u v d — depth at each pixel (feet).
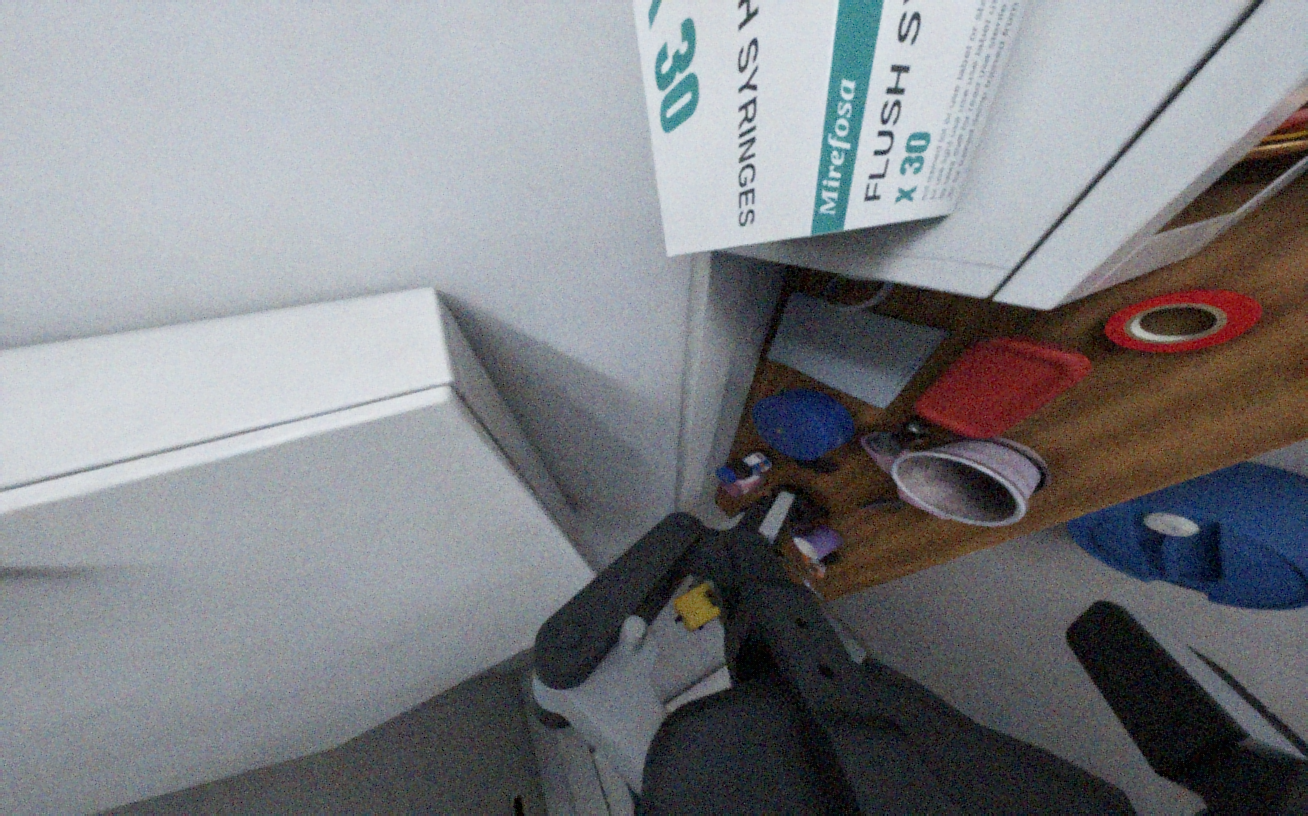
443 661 1.634
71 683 0.639
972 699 5.997
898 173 0.547
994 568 4.535
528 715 7.901
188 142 0.786
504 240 1.229
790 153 0.498
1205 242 0.810
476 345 1.482
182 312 0.991
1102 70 0.464
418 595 1.008
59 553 0.453
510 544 1.032
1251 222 0.811
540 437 2.138
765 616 0.209
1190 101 0.427
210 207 0.871
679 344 2.077
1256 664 2.916
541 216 1.225
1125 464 1.177
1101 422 1.180
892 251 0.784
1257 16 0.376
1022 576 4.268
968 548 1.832
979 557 4.647
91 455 0.457
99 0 0.632
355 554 0.734
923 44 0.450
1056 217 0.560
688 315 1.903
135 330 0.944
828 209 0.523
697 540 0.304
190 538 0.525
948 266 0.708
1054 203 0.552
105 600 0.538
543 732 7.639
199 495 0.480
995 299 0.673
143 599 0.570
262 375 0.643
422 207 1.059
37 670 0.580
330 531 0.649
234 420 0.512
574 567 1.471
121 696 0.734
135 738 0.888
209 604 0.648
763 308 2.185
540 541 1.114
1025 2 0.485
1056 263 0.583
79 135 0.721
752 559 0.274
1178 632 3.251
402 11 0.785
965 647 5.589
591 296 1.558
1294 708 2.846
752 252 1.143
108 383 0.652
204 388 0.610
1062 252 0.572
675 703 7.659
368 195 0.985
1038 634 4.435
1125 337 1.015
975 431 1.358
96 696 0.697
